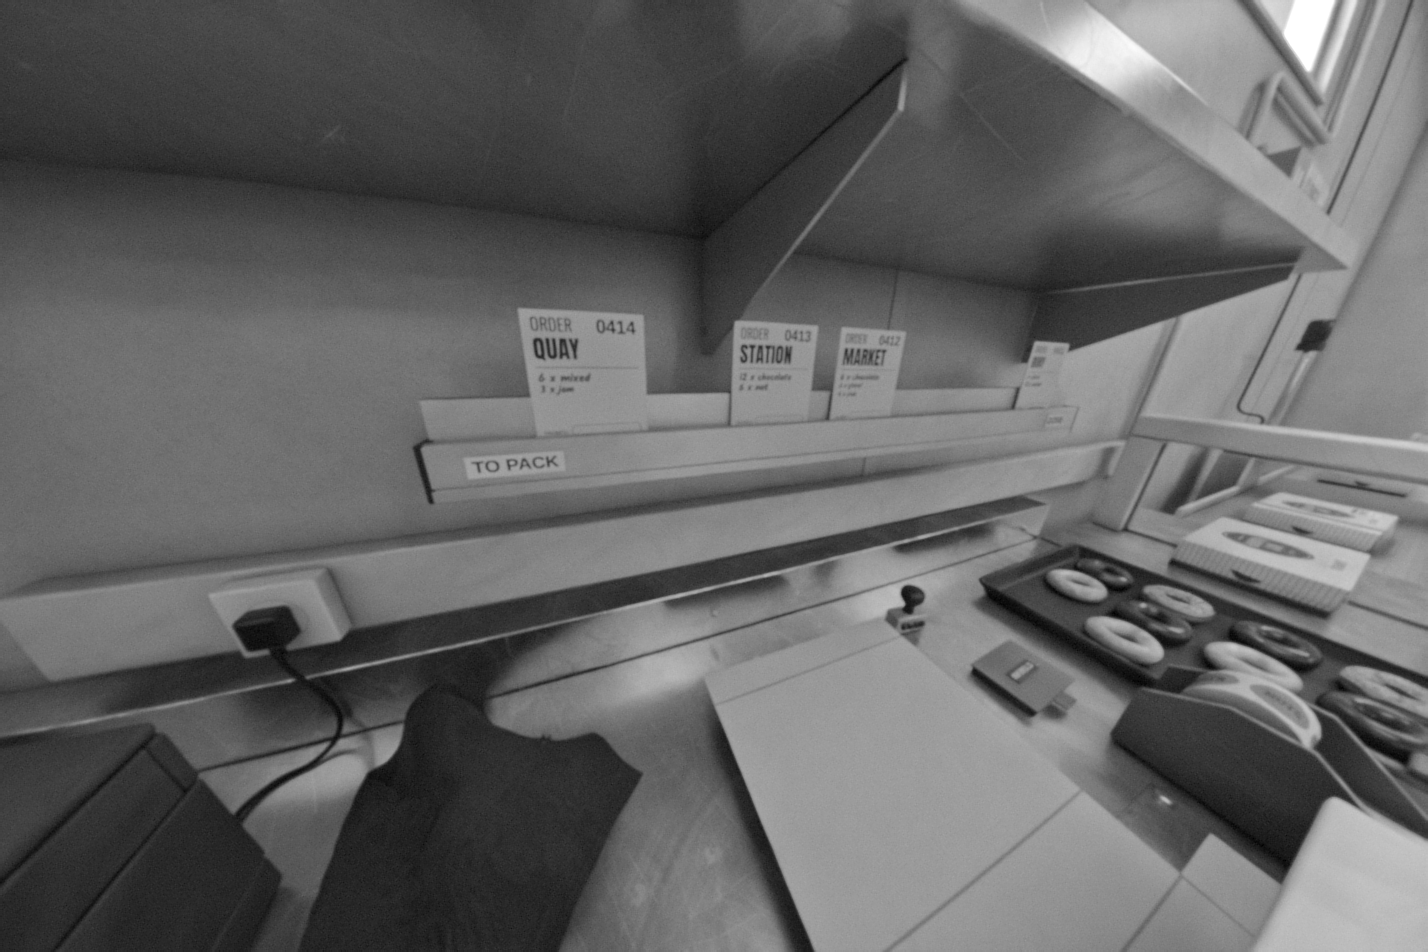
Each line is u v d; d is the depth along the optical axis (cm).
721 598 53.7
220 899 22.1
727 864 29.7
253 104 18.7
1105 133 20.2
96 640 30.2
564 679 47.3
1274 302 117.8
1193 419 78.6
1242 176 24.8
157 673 34.8
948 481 70.3
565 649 46.3
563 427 31.3
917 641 54.8
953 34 14.5
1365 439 58.6
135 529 31.7
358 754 37.1
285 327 31.4
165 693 32.7
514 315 37.8
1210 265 44.5
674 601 50.5
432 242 33.3
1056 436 88.2
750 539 55.7
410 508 40.1
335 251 31.0
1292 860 27.5
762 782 32.1
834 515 61.0
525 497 44.5
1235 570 67.3
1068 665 50.1
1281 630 51.6
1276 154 35.6
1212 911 23.1
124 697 32.0
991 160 23.7
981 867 26.2
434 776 32.6
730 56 16.0
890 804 30.4
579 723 41.5
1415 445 54.1
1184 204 28.4
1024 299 66.9
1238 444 71.5
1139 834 30.8
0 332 24.9
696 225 37.3
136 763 19.1
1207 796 32.3
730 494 55.2
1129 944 21.9
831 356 54.6
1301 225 31.8
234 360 30.8
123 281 26.7
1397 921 13.0
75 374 27.2
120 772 18.4
